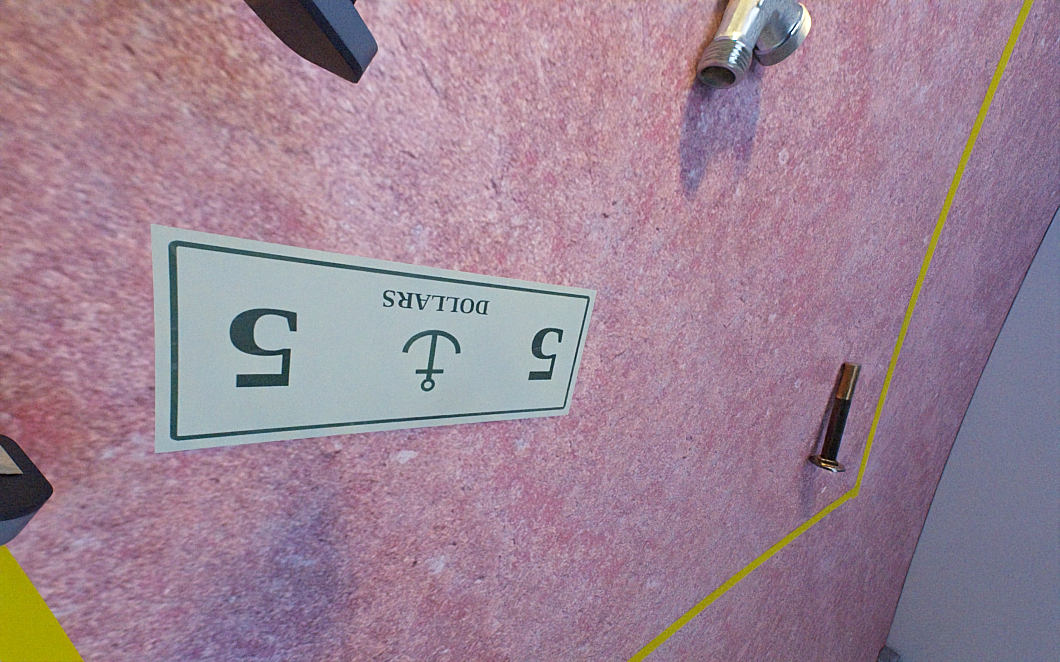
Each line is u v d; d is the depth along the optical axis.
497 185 0.153
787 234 0.260
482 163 0.148
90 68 0.099
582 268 0.186
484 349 0.171
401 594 0.188
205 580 0.143
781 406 0.327
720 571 0.358
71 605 0.128
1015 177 0.405
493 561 0.212
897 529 0.601
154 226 0.110
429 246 0.147
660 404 0.247
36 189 0.100
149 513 0.129
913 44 0.261
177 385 0.122
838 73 0.235
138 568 0.133
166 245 0.112
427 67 0.131
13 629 0.123
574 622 0.267
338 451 0.152
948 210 0.361
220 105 0.110
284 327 0.131
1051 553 0.565
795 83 0.221
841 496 0.455
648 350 0.227
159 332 0.117
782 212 0.250
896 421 0.468
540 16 0.144
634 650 0.318
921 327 0.418
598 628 0.284
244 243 0.120
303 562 0.159
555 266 0.178
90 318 0.110
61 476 0.117
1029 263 0.509
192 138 0.109
